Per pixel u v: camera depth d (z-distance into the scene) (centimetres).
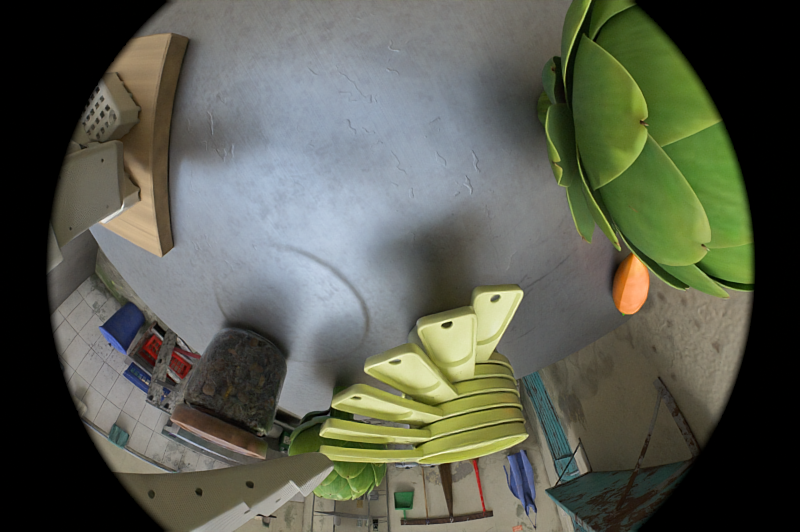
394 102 9.2
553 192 12.1
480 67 8.1
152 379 62.5
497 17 6.2
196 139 8.6
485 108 9.4
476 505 144.3
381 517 153.6
